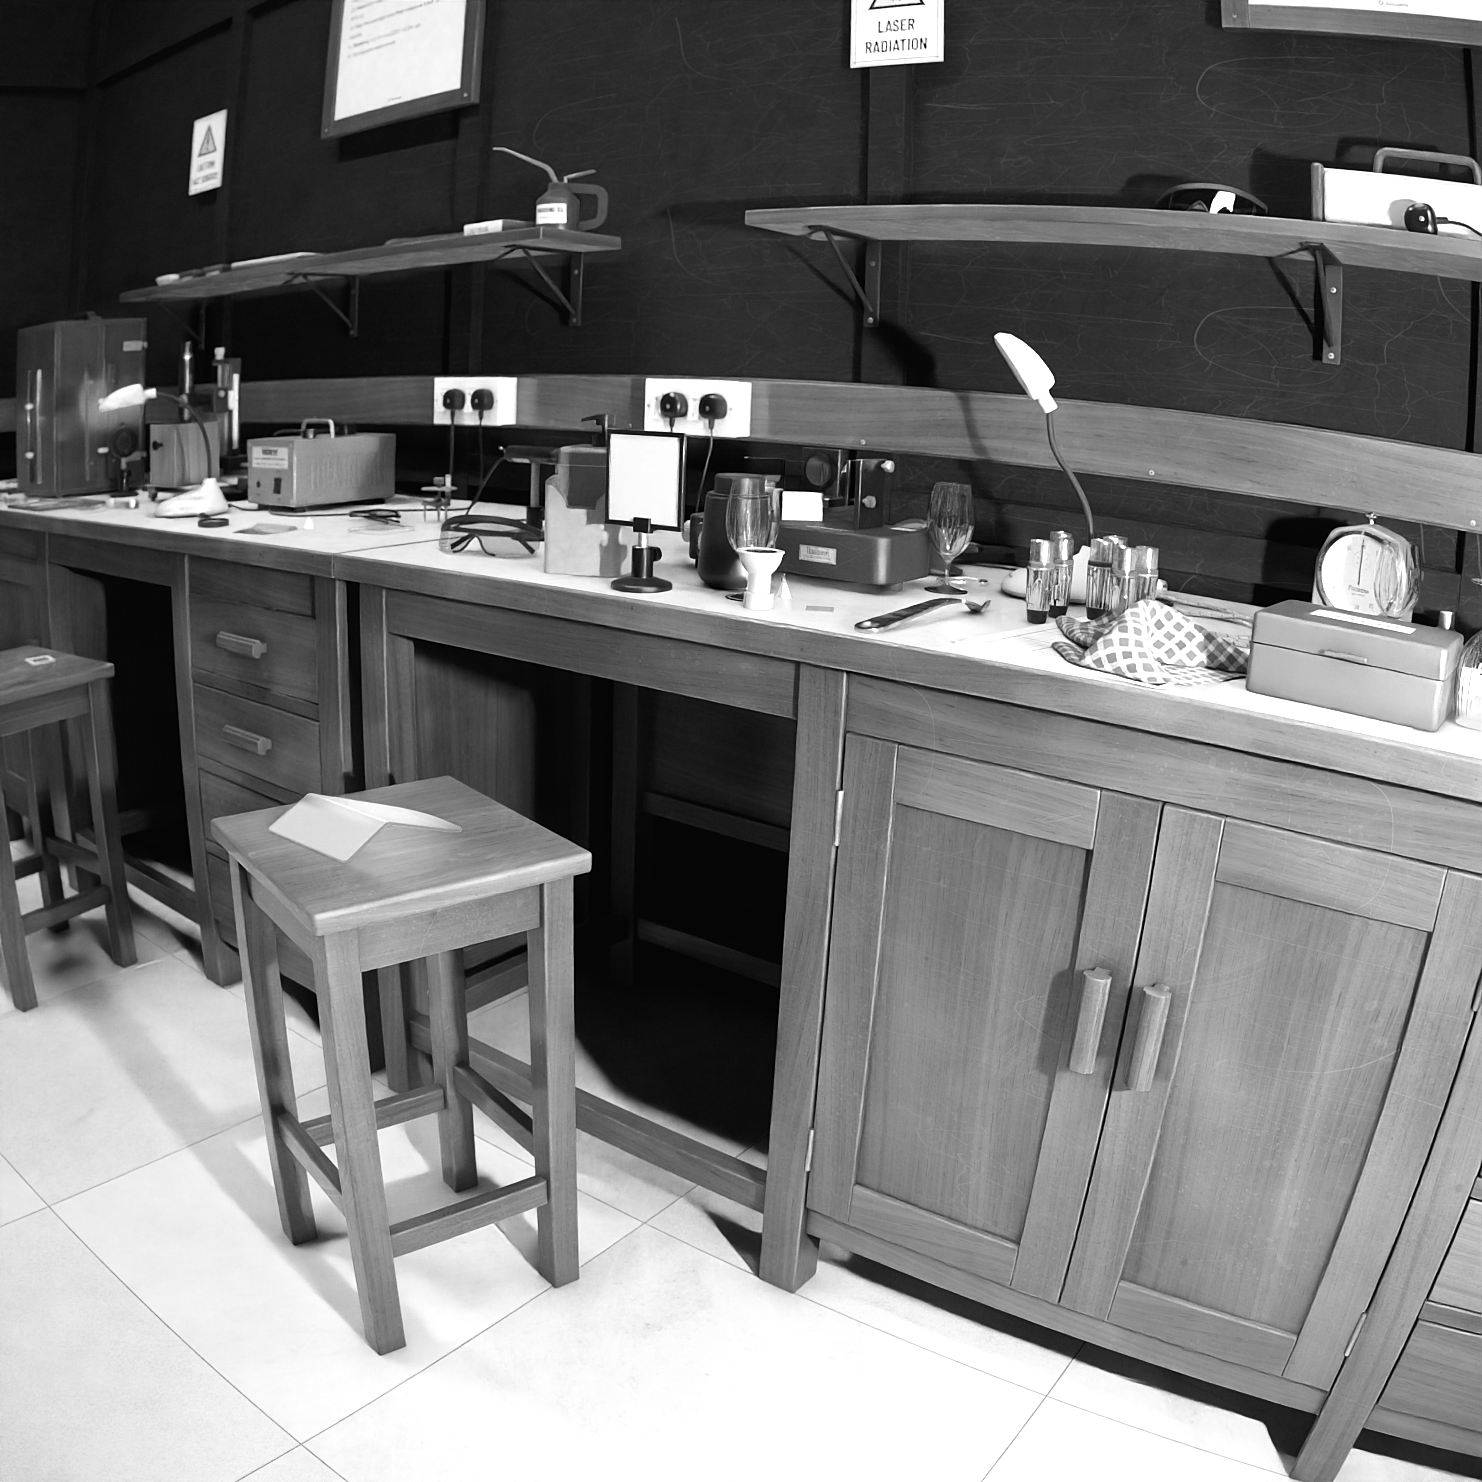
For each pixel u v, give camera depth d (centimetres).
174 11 284.9
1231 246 142.7
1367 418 145.2
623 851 225.4
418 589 159.0
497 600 150.7
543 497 234.7
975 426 171.6
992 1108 127.3
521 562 162.8
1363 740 94.2
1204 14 143.0
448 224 235.9
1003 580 152.7
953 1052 129.0
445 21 220.6
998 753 118.9
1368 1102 101.8
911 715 123.8
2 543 250.4
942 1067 130.2
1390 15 123.4
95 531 212.8
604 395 210.1
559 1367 134.0
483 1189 168.4
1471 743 93.0
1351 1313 104.4
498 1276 149.9
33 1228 145.4
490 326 234.3
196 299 288.1
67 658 213.9
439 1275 149.1
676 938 223.6
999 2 160.5
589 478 153.6
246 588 189.0
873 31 171.0
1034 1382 131.5
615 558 151.6
